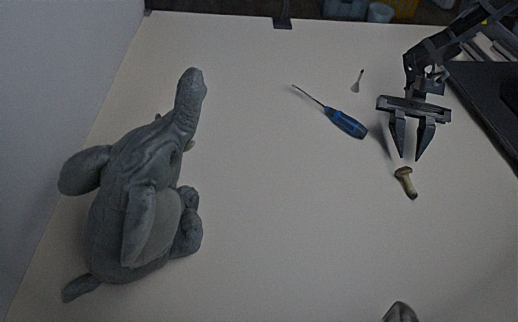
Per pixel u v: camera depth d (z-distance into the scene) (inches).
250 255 16.52
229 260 16.20
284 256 16.62
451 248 17.36
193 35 35.38
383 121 26.47
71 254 15.44
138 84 27.73
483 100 27.17
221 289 14.92
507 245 17.54
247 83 29.42
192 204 17.74
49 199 16.88
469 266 16.47
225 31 36.74
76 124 20.46
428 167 22.52
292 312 14.27
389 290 15.33
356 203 19.76
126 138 13.91
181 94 15.12
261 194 19.90
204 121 24.93
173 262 15.80
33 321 12.74
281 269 16.00
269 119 25.79
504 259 16.82
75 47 20.12
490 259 16.82
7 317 12.70
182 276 15.26
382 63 33.95
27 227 14.68
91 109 23.00
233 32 36.72
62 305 13.45
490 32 105.75
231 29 37.23
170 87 27.89
